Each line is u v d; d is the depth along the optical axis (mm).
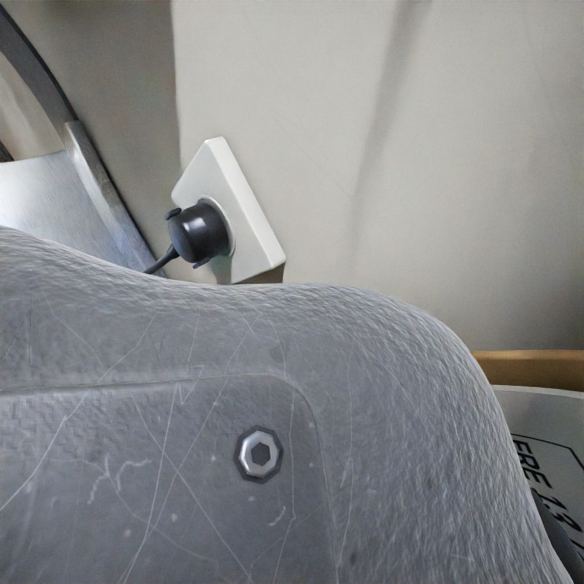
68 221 396
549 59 84
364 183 140
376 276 159
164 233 336
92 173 365
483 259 119
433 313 145
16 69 440
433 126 110
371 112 123
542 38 83
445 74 99
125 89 256
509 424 96
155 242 369
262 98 159
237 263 229
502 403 94
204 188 214
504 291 118
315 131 146
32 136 627
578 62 82
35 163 385
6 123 767
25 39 361
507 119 93
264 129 168
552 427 86
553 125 87
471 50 92
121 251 417
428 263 136
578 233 94
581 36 81
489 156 102
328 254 176
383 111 120
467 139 104
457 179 112
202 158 199
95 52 264
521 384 90
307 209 172
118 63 245
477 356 97
